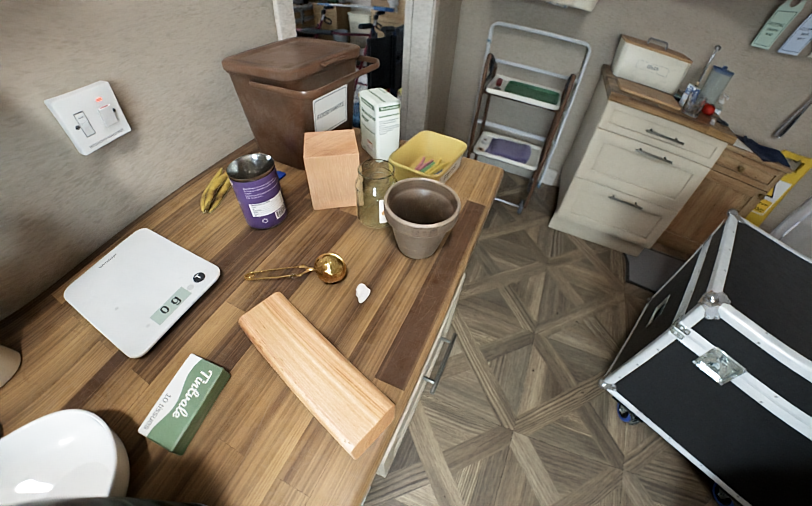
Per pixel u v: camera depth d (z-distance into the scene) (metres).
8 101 0.307
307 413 0.336
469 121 2.242
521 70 1.867
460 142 0.667
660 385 0.920
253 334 0.328
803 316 0.670
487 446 1.094
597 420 1.169
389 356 0.392
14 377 0.310
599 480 1.012
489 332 1.428
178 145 0.559
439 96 1.978
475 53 1.906
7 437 0.228
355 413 0.282
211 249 0.488
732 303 0.688
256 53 0.562
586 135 1.626
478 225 0.575
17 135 0.322
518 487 0.999
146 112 0.475
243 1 0.558
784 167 1.290
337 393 0.294
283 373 0.304
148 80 0.456
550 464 1.054
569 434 1.130
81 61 0.355
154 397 0.323
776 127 1.410
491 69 1.666
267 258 0.485
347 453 0.312
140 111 0.464
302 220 0.549
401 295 0.457
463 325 1.444
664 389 0.913
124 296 0.391
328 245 0.513
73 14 0.330
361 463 0.306
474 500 0.967
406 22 1.500
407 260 0.504
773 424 0.667
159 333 0.362
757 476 0.753
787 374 0.602
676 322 0.818
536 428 1.145
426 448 1.079
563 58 1.720
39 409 0.291
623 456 1.069
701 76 1.368
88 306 0.372
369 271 0.483
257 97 0.549
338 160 0.508
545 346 1.394
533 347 1.387
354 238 0.528
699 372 0.793
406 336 0.413
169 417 0.292
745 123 1.476
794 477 0.680
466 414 1.172
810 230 1.547
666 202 1.481
